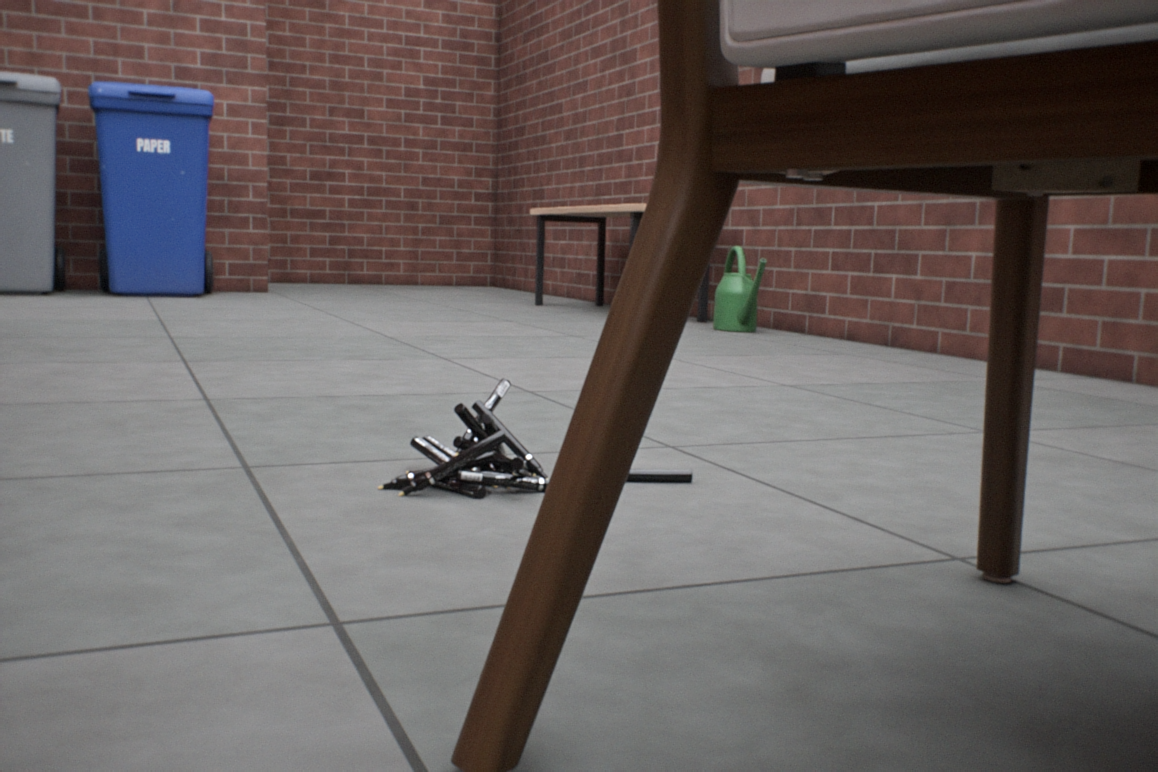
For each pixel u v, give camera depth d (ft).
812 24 1.866
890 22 1.765
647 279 2.086
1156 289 8.502
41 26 16.080
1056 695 2.455
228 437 5.183
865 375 8.689
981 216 10.161
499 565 3.279
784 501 4.239
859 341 11.837
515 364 8.652
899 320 11.233
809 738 2.191
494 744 1.940
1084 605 3.098
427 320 12.989
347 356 8.824
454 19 22.004
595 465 2.024
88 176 16.565
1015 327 3.131
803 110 1.975
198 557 3.268
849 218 11.954
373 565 3.240
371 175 21.764
